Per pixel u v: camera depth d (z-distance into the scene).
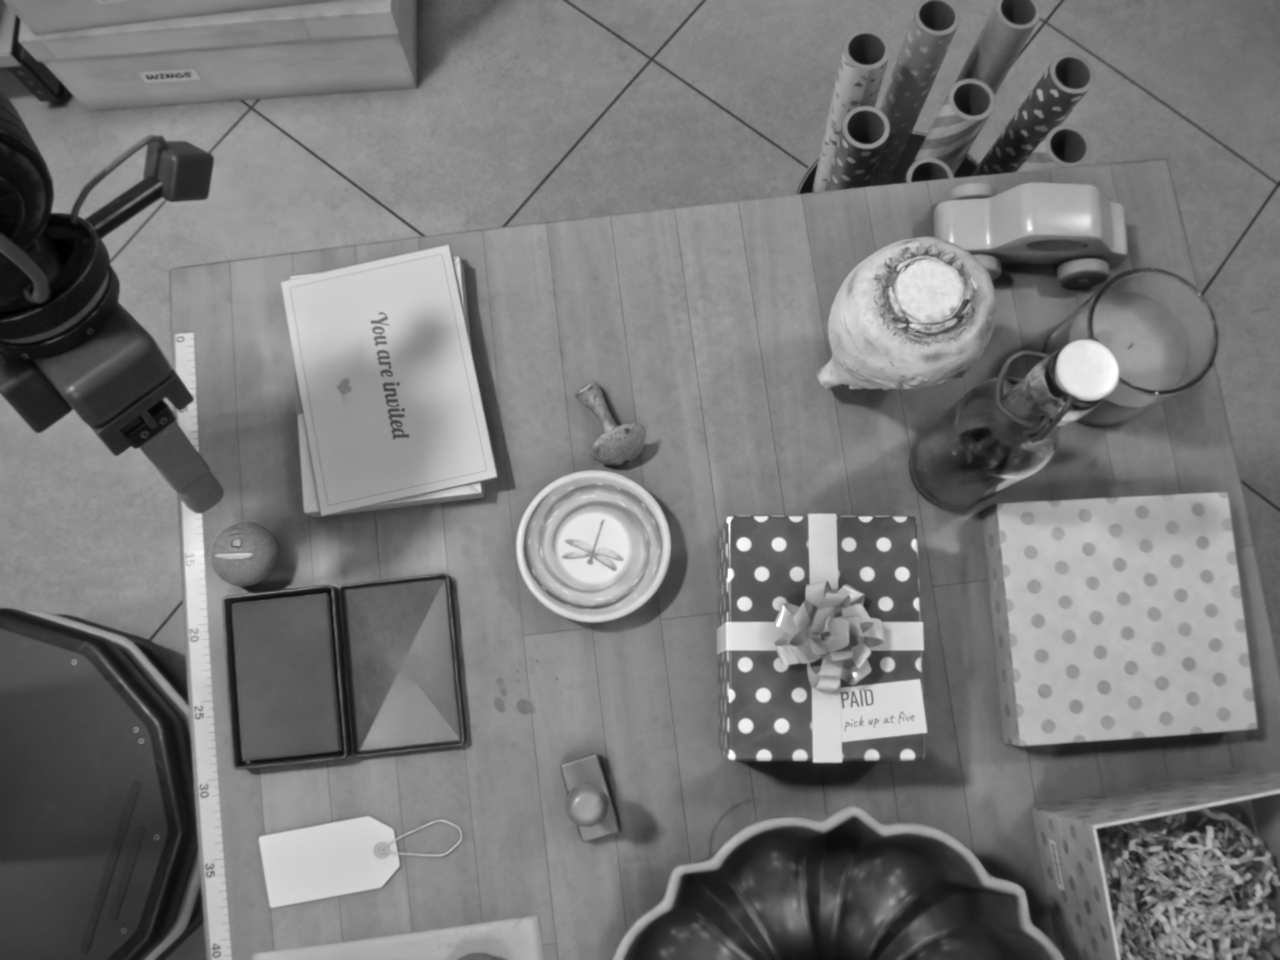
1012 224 0.718
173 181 0.528
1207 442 0.742
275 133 1.766
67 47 1.588
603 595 0.719
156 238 1.736
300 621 0.714
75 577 1.640
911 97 1.108
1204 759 0.705
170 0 1.521
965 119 0.990
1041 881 0.693
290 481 0.745
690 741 0.711
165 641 1.622
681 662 0.720
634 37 1.789
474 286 0.768
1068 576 0.694
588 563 0.724
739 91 1.769
